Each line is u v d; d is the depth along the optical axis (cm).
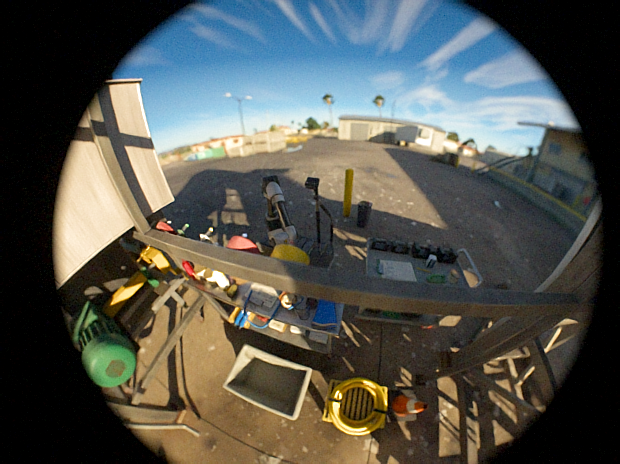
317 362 129.0
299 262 40.6
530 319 49.3
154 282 88.1
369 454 63.5
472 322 146.2
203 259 39.3
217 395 92.6
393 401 94.9
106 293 56.5
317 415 90.8
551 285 41.1
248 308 84.7
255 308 85.1
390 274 116.4
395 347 137.7
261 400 82.6
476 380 94.3
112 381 26.1
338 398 84.7
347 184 296.8
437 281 104.0
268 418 85.4
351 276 33.8
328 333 76.2
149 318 72.1
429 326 145.6
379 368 122.8
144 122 37.6
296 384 105.7
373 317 140.5
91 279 46.3
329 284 32.1
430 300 28.1
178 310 155.6
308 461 59.9
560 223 387.0
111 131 25.6
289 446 68.7
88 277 44.3
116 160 29.2
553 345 63.8
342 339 147.8
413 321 133.9
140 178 44.6
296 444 70.5
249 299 87.9
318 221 140.3
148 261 92.7
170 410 61.8
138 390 45.2
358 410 80.6
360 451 66.0
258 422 81.3
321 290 33.1
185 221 345.2
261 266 35.8
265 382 104.5
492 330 76.8
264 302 88.2
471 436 48.5
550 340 49.1
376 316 143.6
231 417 80.2
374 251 138.4
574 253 31.0
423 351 130.4
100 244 30.8
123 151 33.4
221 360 120.0
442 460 47.5
